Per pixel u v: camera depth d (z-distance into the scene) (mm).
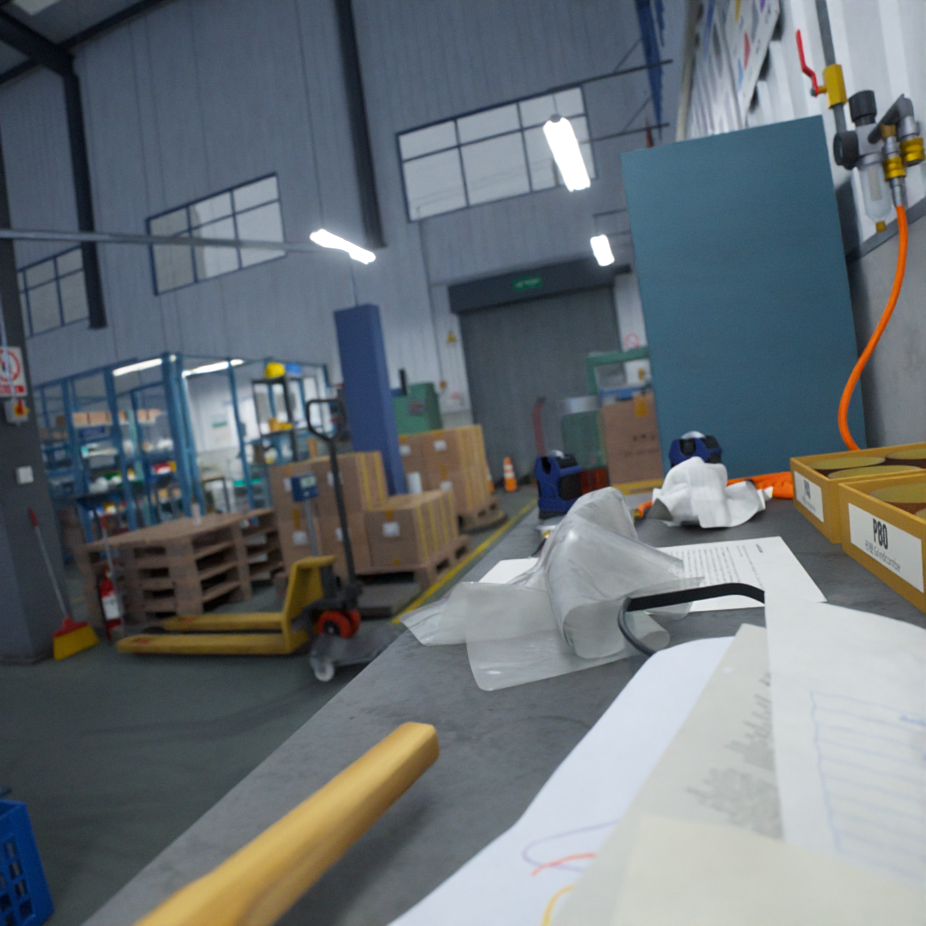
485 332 9487
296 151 10111
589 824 194
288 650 3041
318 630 3200
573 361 9151
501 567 679
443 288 9655
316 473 4356
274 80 10069
